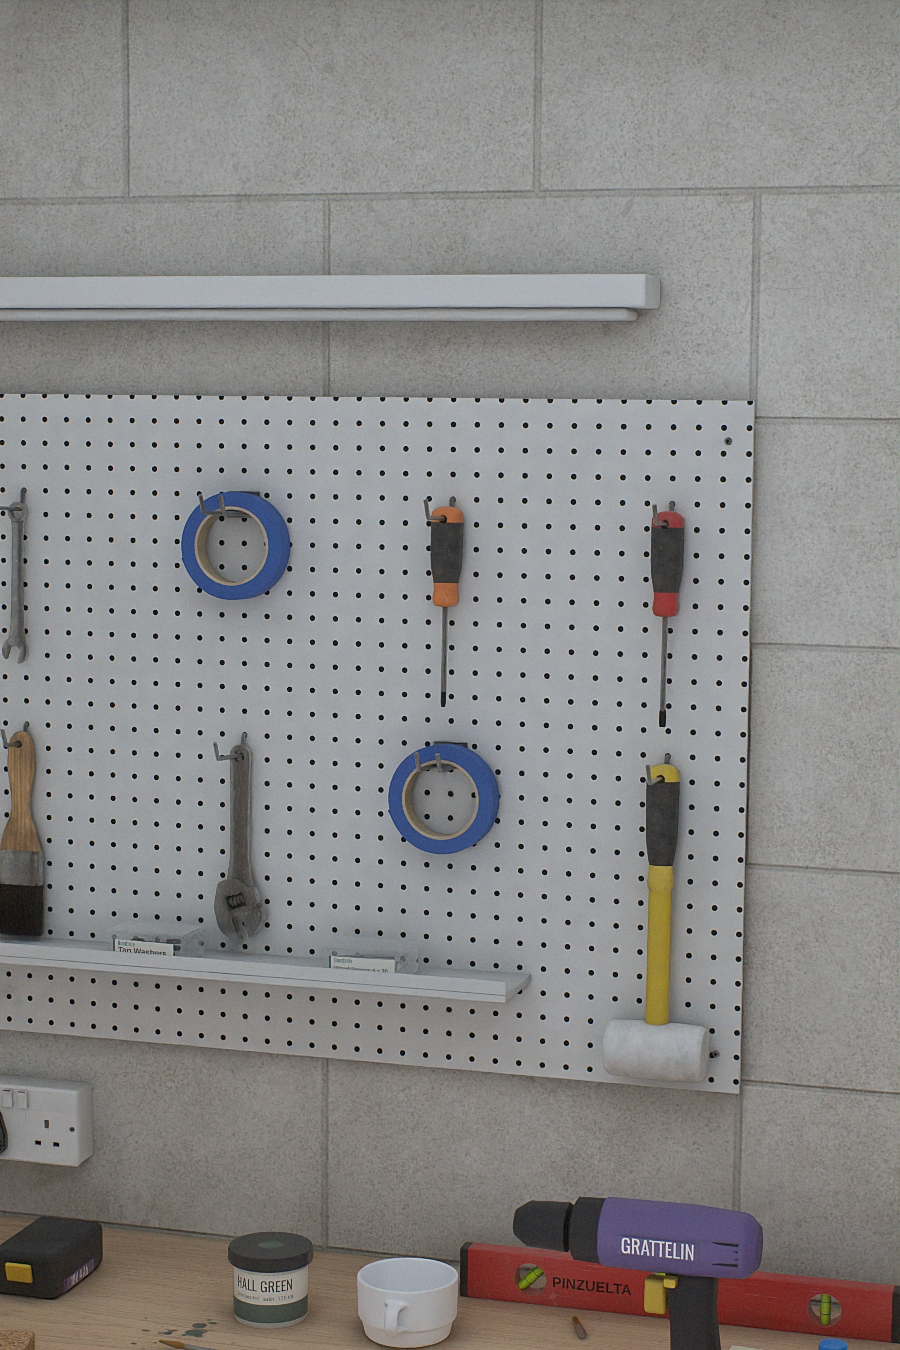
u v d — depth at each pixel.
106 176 2.700
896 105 2.456
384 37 2.596
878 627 2.515
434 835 2.611
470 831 2.595
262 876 2.709
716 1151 2.621
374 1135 2.729
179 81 2.665
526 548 2.586
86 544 2.726
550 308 2.512
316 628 2.661
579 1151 2.664
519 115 2.564
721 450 2.517
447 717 2.629
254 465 2.661
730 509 2.521
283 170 2.642
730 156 2.507
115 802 2.749
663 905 2.550
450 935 2.654
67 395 2.714
